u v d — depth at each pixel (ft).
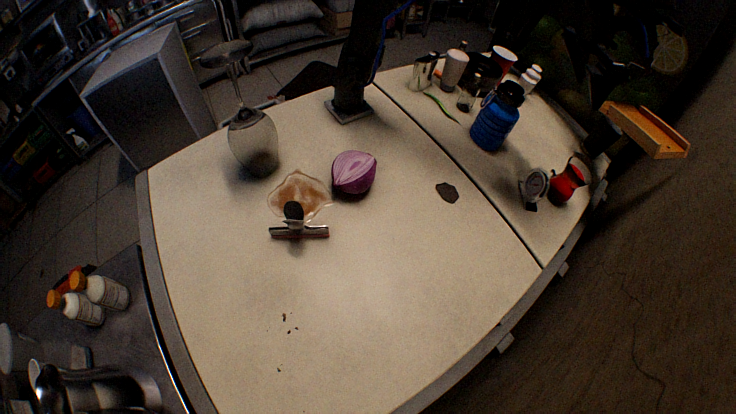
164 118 3.169
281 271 1.153
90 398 0.436
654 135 0.881
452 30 9.420
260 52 6.409
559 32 1.751
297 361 0.964
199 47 4.876
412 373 0.974
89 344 0.898
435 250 1.268
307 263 1.184
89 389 0.463
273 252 1.193
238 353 0.945
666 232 0.650
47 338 0.765
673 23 0.450
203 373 0.869
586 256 1.431
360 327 1.063
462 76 1.919
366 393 0.920
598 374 0.497
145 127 3.073
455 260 1.249
